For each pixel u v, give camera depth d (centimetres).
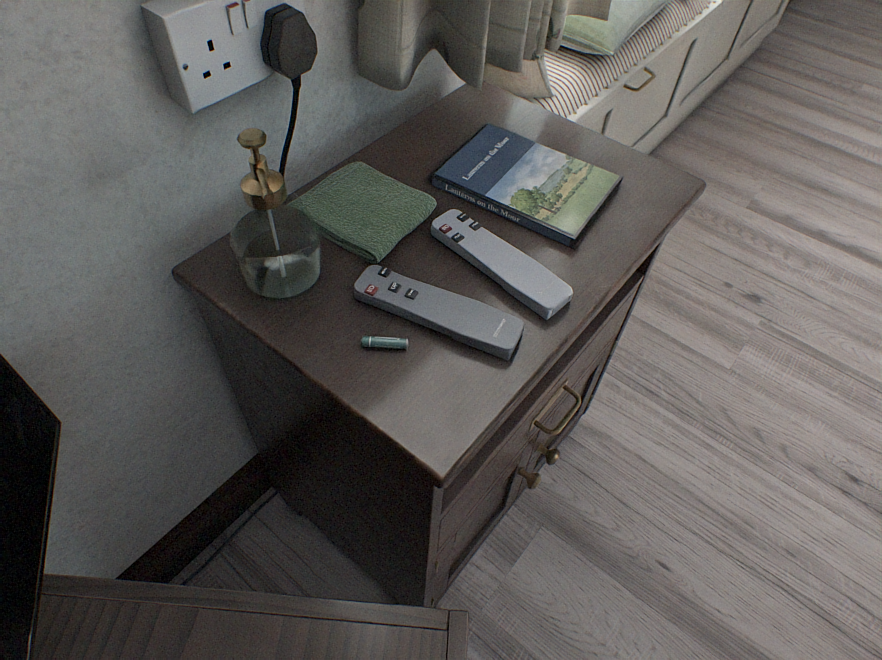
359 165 72.8
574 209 69.5
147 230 63.3
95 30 49.4
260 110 66.7
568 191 71.5
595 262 66.3
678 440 124.6
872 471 122.1
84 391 68.0
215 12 53.0
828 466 122.3
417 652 55.4
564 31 116.5
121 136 55.8
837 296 152.0
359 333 58.8
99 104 52.7
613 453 122.1
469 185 71.5
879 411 131.1
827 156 189.6
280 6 57.4
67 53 48.7
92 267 60.5
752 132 196.3
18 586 45.7
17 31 45.3
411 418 53.2
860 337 143.9
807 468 121.8
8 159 49.4
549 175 73.3
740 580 107.6
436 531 66.1
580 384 95.1
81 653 54.3
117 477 79.8
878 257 161.6
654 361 137.0
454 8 70.6
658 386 132.7
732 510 115.6
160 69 55.4
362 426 53.9
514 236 68.4
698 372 135.6
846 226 169.0
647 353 138.3
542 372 57.4
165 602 57.2
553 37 78.2
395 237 65.4
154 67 54.8
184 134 60.8
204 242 70.3
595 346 87.2
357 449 62.9
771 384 134.3
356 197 68.9
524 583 105.6
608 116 134.1
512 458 81.3
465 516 76.7
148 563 95.5
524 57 77.9
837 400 132.4
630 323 143.7
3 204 50.9
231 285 62.0
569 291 61.0
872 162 188.5
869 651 101.4
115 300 64.8
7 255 53.3
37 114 49.3
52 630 55.4
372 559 90.0
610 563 108.4
